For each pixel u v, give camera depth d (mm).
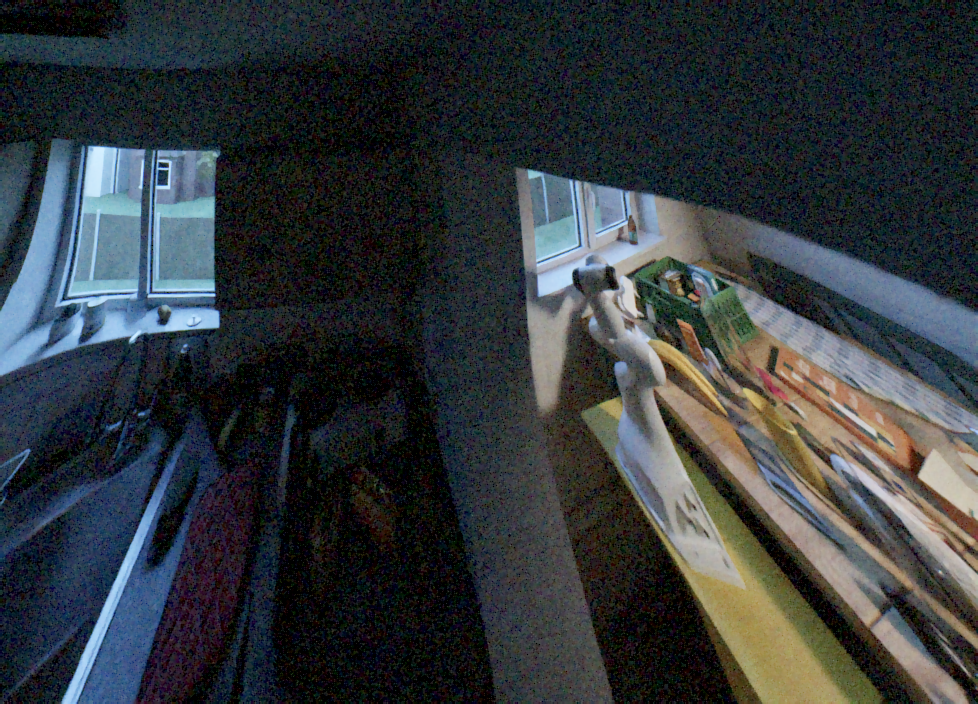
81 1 467
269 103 1452
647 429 872
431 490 667
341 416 786
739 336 1121
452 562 611
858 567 769
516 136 584
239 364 984
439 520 635
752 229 1461
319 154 1148
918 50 157
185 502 703
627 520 1074
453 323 751
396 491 681
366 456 730
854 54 170
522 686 564
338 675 553
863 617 727
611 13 389
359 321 1151
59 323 937
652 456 852
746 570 794
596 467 1110
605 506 1070
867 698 732
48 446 831
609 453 903
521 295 816
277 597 586
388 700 540
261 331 1054
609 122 378
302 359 1040
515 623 579
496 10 655
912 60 158
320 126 1466
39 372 867
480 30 745
